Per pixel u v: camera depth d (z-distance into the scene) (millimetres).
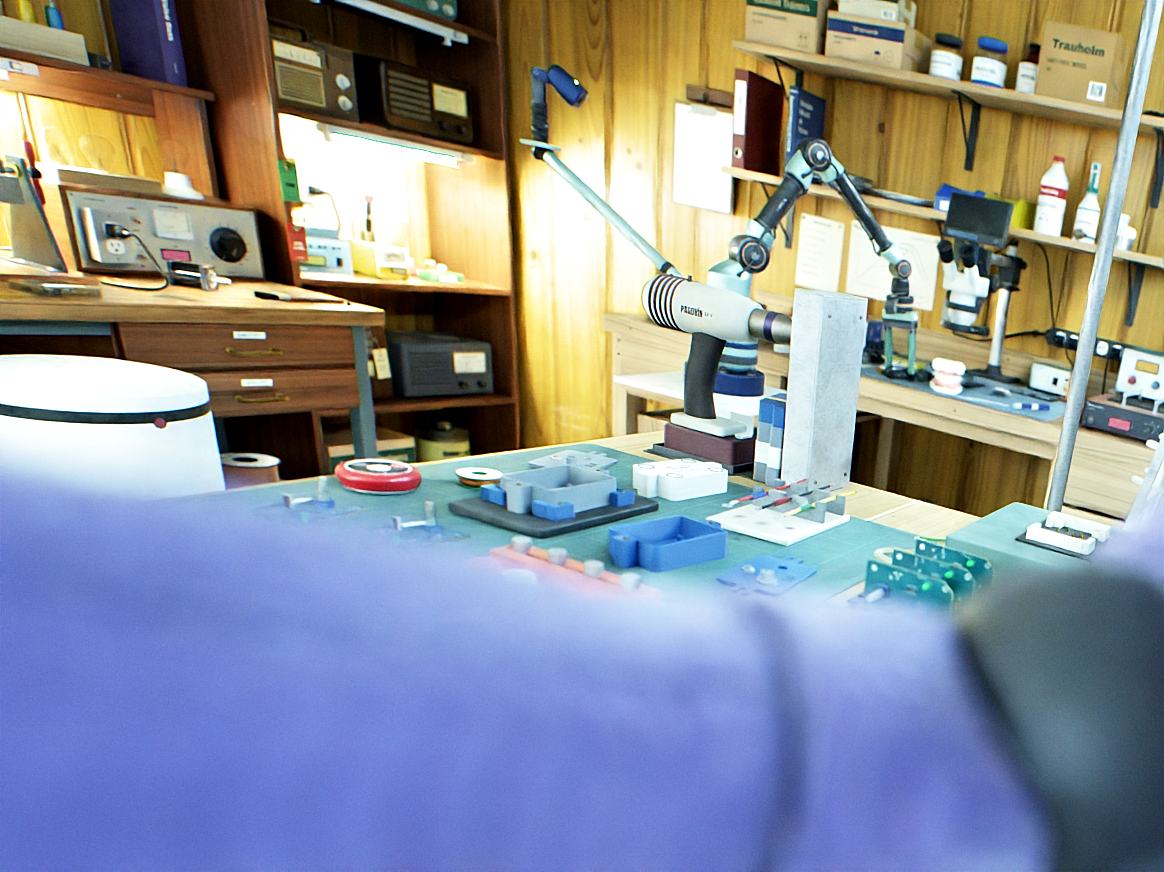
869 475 3152
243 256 2414
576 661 132
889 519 1181
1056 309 2792
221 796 98
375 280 2798
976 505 3084
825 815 155
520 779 123
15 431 1621
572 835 130
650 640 144
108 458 1693
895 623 185
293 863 106
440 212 3189
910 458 3093
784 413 1160
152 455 1741
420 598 121
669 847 141
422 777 113
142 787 93
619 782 134
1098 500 2242
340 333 2414
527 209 3156
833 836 156
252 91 2388
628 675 137
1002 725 194
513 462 1073
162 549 101
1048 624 199
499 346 3313
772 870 157
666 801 140
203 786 97
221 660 100
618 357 2495
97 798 91
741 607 175
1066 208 2685
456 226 3191
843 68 2539
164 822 95
